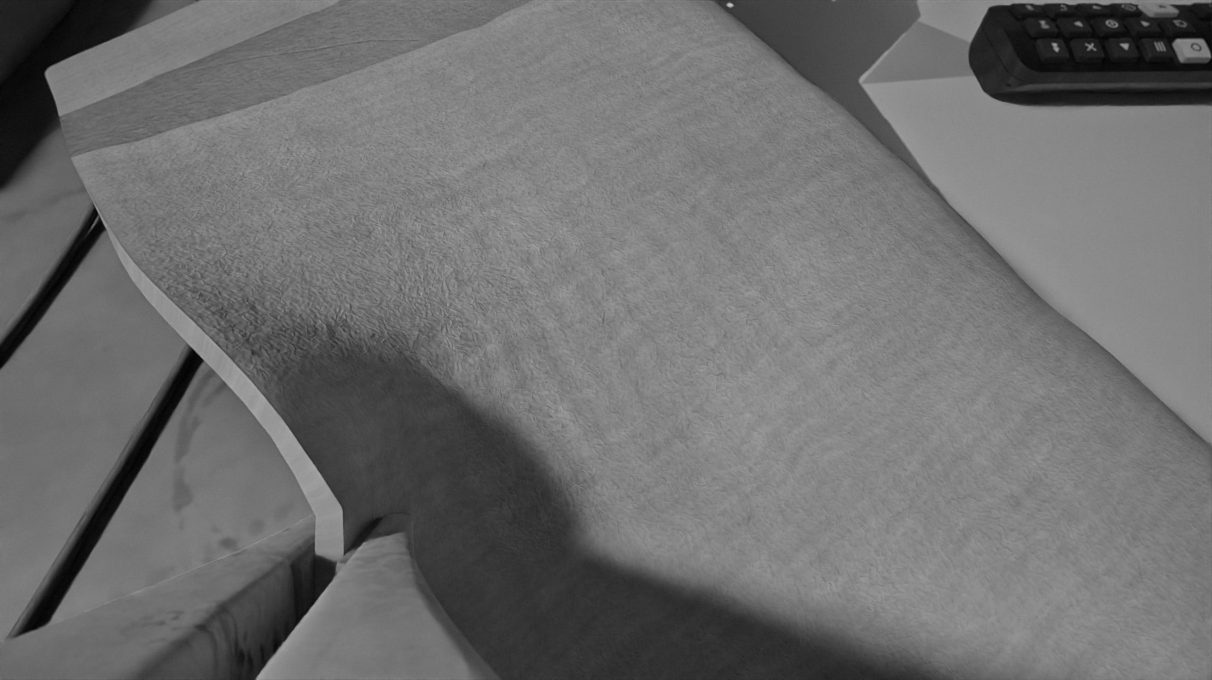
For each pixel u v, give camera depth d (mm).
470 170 137
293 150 134
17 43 232
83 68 193
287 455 80
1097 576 106
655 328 125
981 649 103
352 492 82
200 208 114
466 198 132
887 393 121
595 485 111
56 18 248
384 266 115
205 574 69
